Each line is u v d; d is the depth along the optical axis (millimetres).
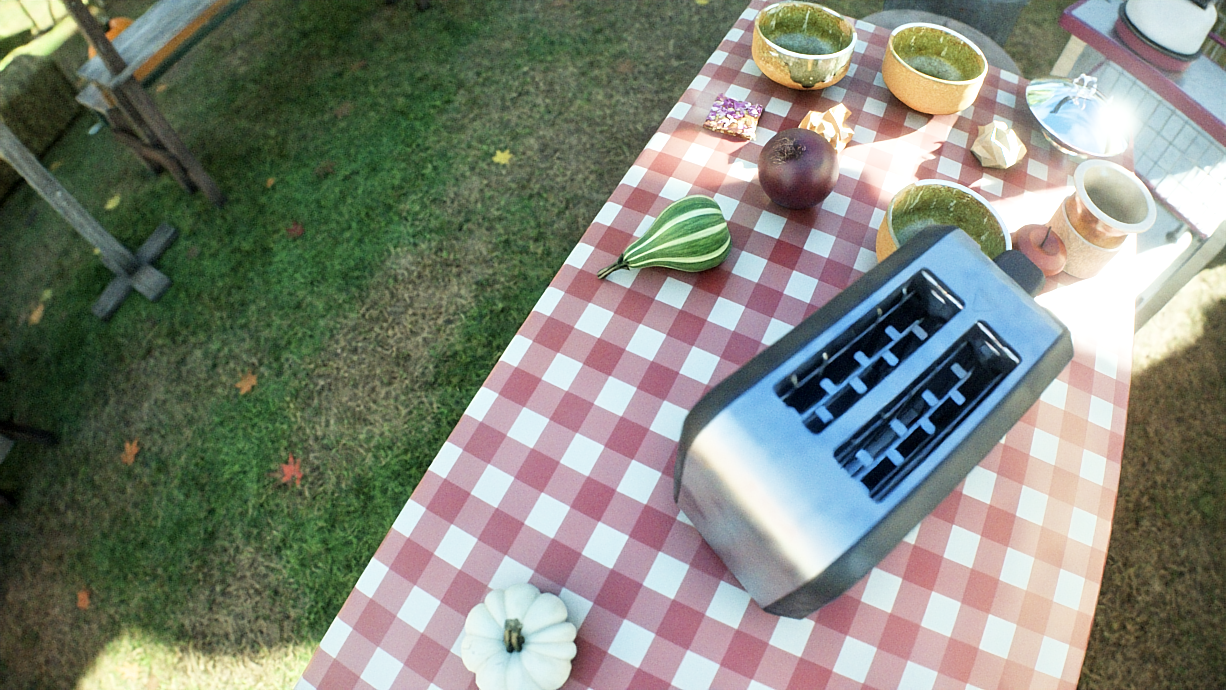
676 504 506
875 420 406
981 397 417
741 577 436
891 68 690
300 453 1476
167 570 1322
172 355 1635
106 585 1290
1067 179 669
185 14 1512
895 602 455
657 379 562
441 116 2062
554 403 555
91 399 1571
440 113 2077
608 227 650
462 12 2388
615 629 457
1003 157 648
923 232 423
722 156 695
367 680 438
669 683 435
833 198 659
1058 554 461
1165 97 847
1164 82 834
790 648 443
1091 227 547
